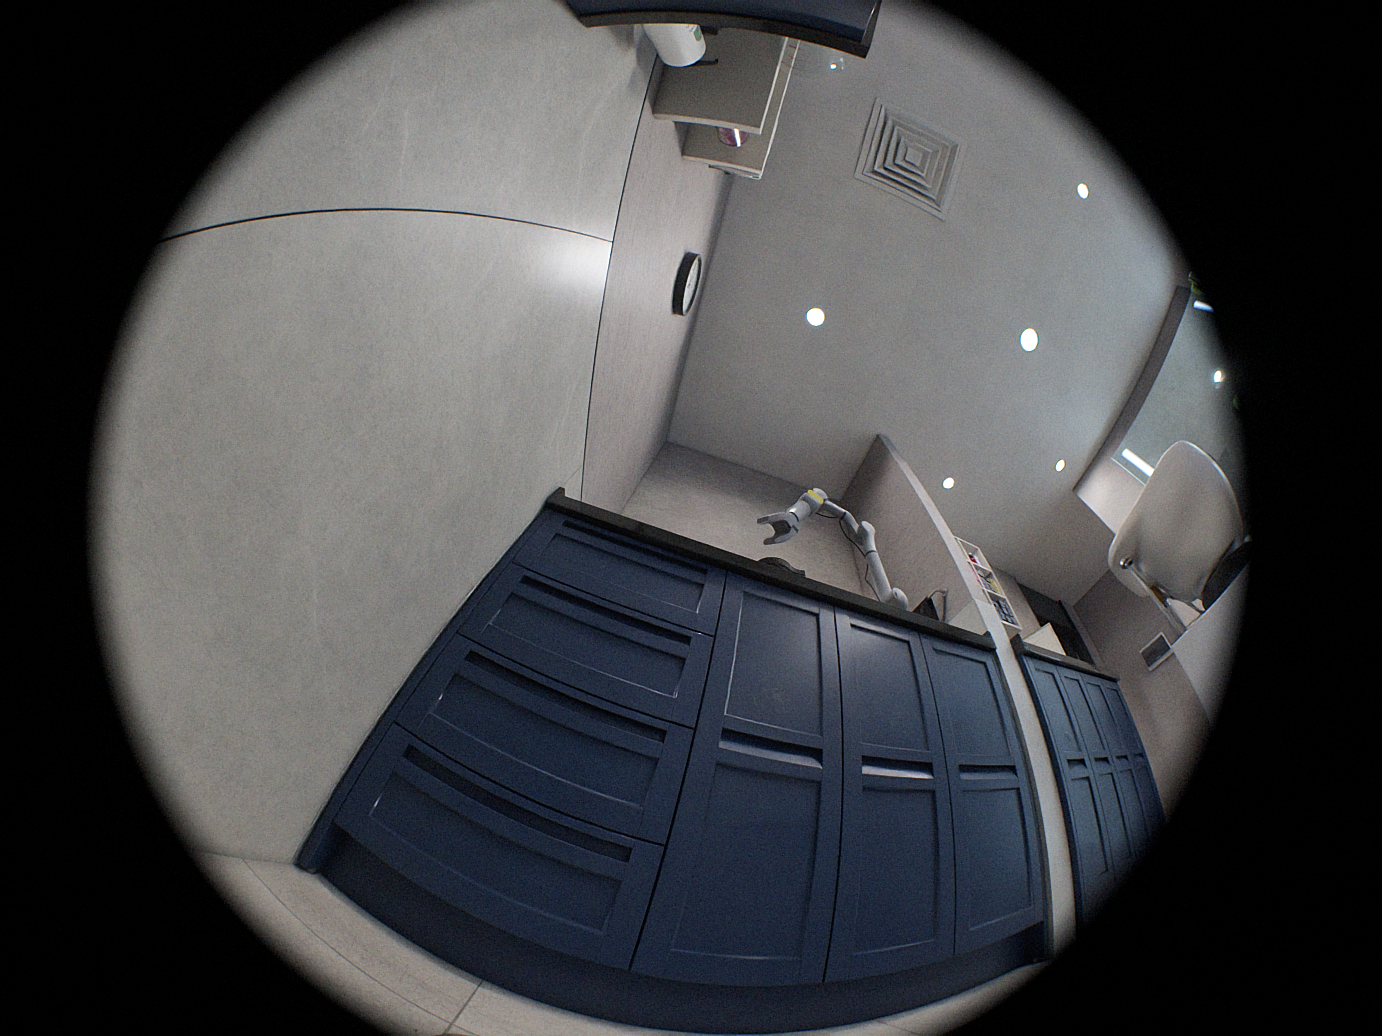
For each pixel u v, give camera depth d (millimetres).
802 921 273
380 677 371
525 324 477
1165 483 320
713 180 1083
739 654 628
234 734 136
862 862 341
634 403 1333
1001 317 1329
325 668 269
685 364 2145
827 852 354
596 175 429
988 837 342
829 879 319
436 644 492
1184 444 267
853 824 389
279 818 163
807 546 1925
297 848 174
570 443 844
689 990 206
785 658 638
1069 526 1847
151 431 63
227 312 93
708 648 618
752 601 737
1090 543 1824
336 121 77
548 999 168
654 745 463
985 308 1345
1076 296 992
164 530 84
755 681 588
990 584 1646
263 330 128
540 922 236
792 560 1801
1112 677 646
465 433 445
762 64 327
